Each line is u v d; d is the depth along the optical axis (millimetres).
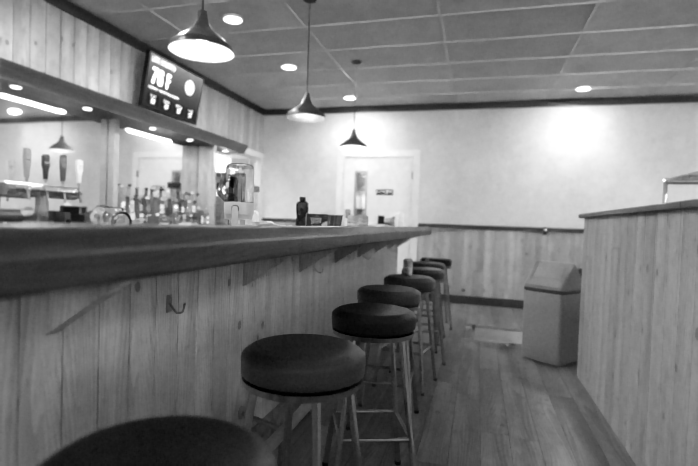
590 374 3240
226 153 6569
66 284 674
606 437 2582
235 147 6286
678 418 1843
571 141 6450
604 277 2994
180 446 743
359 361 1297
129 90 4752
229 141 6075
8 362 1042
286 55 5131
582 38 4396
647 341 2207
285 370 1200
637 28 4139
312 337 1470
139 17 4281
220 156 6420
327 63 5342
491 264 6765
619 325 2642
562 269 3950
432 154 6968
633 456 2327
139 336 1446
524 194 6627
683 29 4126
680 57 4781
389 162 7148
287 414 1524
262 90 6556
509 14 3956
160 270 873
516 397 3145
